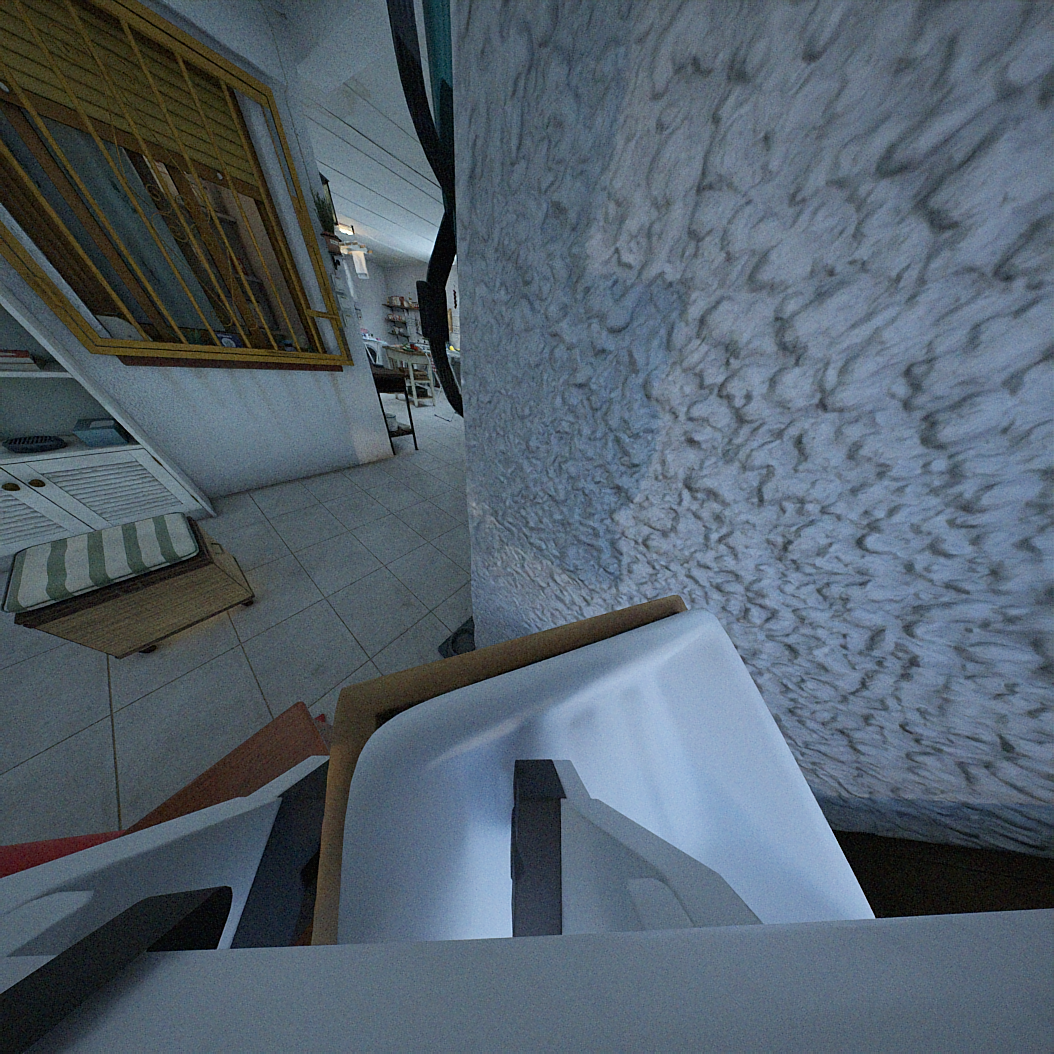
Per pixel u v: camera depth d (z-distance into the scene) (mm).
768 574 129
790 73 67
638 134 87
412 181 2209
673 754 79
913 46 57
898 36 58
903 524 93
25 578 708
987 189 60
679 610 94
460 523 1866
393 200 2612
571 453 169
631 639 60
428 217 2859
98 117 970
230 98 1081
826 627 125
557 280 125
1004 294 64
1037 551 79
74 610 727
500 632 431
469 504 285
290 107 1227
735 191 81
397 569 1427
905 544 95
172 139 1098
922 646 107
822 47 63
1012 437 72
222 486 1691
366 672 988
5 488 977
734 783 70
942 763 122
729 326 97
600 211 103
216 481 1656
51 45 866
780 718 167
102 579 751
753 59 69
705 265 93
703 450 121
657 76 80
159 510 1342
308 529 1575
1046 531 76
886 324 76
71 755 704
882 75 61
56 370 979
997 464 76
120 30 931
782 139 72
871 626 114
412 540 1639
